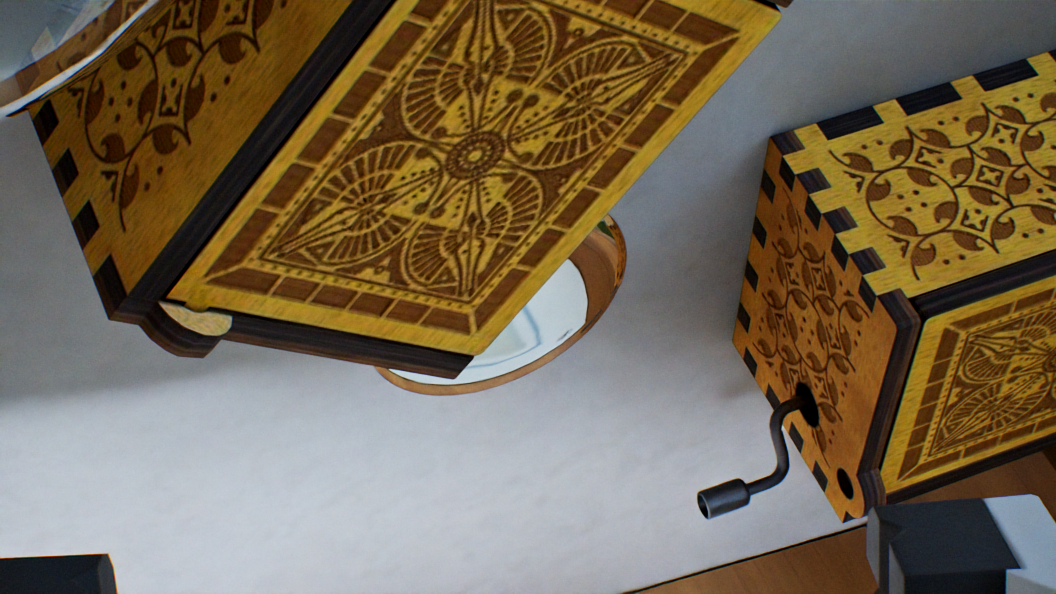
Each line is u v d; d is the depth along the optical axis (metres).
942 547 0.172
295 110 0.204
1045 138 0.308
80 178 0.224
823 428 0.320
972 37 0.308
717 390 0.356
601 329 0.327
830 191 0.300
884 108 0.310
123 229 0.217
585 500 0.366
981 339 0.297
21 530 0.304
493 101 0.215
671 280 0.324
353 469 0.328
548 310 0.280
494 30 0.207
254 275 0.220
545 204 0.231
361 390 0.312
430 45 0.204
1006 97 0.313
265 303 0.224
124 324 0.278
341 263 0.225
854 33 0.296
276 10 0.204
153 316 0.217
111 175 0.220
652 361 0.340
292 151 0.208
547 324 0.282
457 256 0.232
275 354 0.297
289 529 0.333
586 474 0.359
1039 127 0.309
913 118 0.309
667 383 0.347
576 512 0.367
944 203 0.299
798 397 0.323
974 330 0.294
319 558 0.344
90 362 0.282
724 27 0.221
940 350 0.295
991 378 0.308
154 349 0.285
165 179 0.213
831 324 0.305
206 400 0.299
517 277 0.240
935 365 0.298
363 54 0.202
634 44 0.217
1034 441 0.330
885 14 0.296
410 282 0.232
